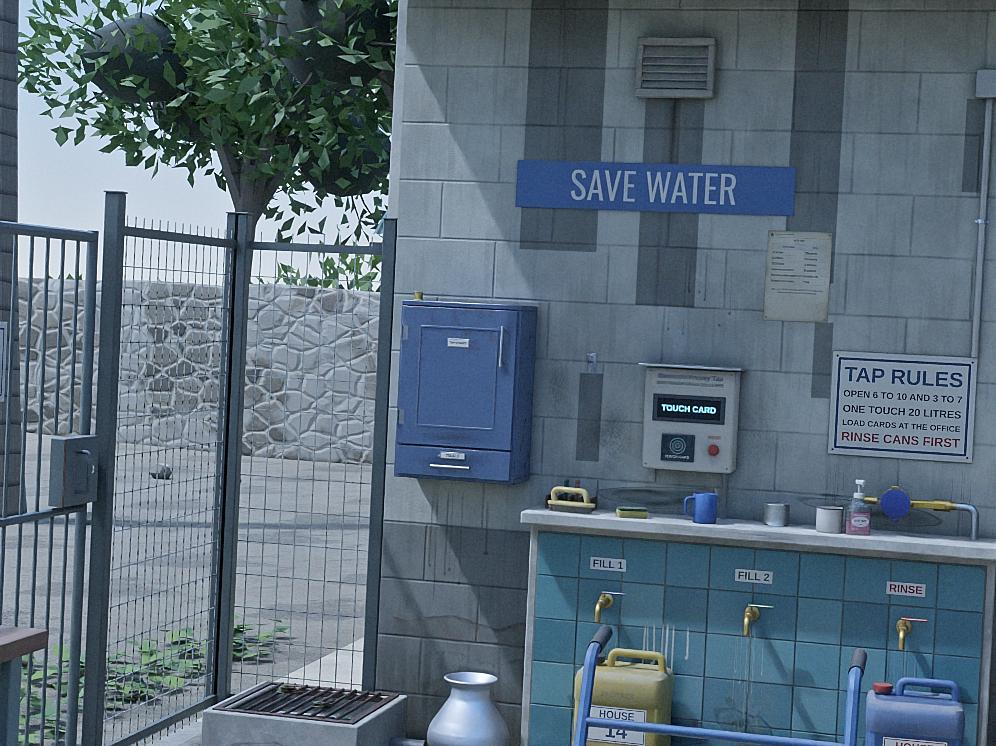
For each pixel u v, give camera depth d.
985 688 5.844
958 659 5.857
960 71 6.024
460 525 6.469
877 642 5.918
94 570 5.705
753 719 6.021
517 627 6.424
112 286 5.674
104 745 5.887
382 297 6.530
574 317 6.355
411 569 6.516
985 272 6.015
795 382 6.172
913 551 5.823
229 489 6.686
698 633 6.060
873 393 6.101
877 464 6.111
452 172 6.454
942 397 6.047
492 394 6.182
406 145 6.493
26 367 5.277
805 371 6.163
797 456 6.175
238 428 6.679
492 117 6.414
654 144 6.276
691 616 6.065
